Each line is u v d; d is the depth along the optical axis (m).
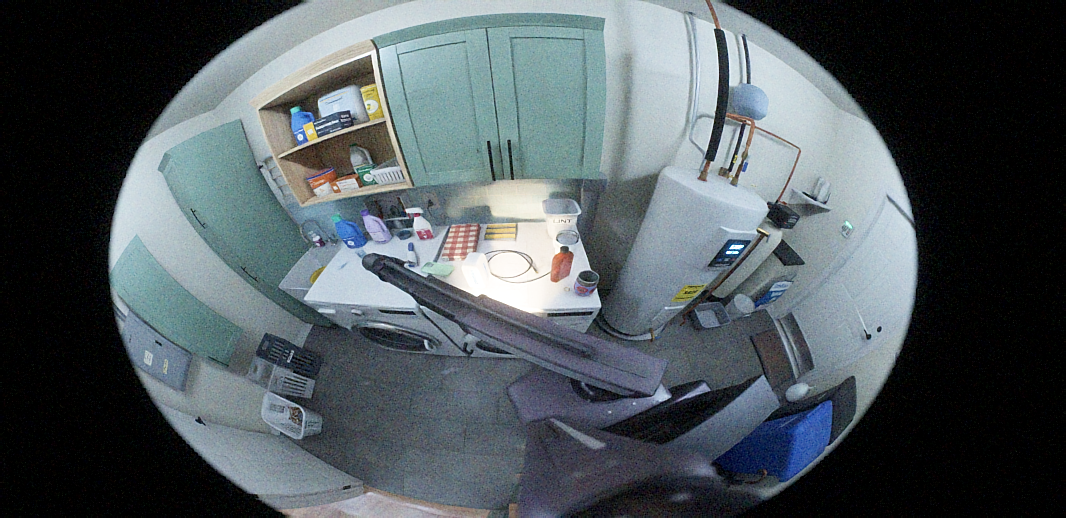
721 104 0.425
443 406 1.284
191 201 0.429
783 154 0.715
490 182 1.194
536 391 0.448
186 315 0.448
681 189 0.727
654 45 0.407
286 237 1.292
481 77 0.494
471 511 0.504
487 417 1.219
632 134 0.896
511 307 0.473
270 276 1.138
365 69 0.496
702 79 0.511
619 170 1.089
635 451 0.062
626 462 0.051
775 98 0.388
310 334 1.735
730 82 0.454
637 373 0.331
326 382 1.347
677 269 0.955
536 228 1.288
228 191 0.697
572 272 1.006
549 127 0.667
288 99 0.473
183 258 0.528
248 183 0.843
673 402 0.367
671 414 0.342
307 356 1.347
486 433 1.115
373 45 0.300
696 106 0.647
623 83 0.656
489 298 0.494
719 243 0.721
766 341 1.314
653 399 0.392
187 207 0.453
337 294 0.961
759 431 0.464
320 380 1.352
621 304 1.453
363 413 1.170
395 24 0.318
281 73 0.362
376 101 0.587
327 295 0.956
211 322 0.647
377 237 1.223
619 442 0.086
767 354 1.206
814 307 0.993
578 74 0.474
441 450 0.986
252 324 1.123
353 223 1.144
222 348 0.668
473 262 0.850
